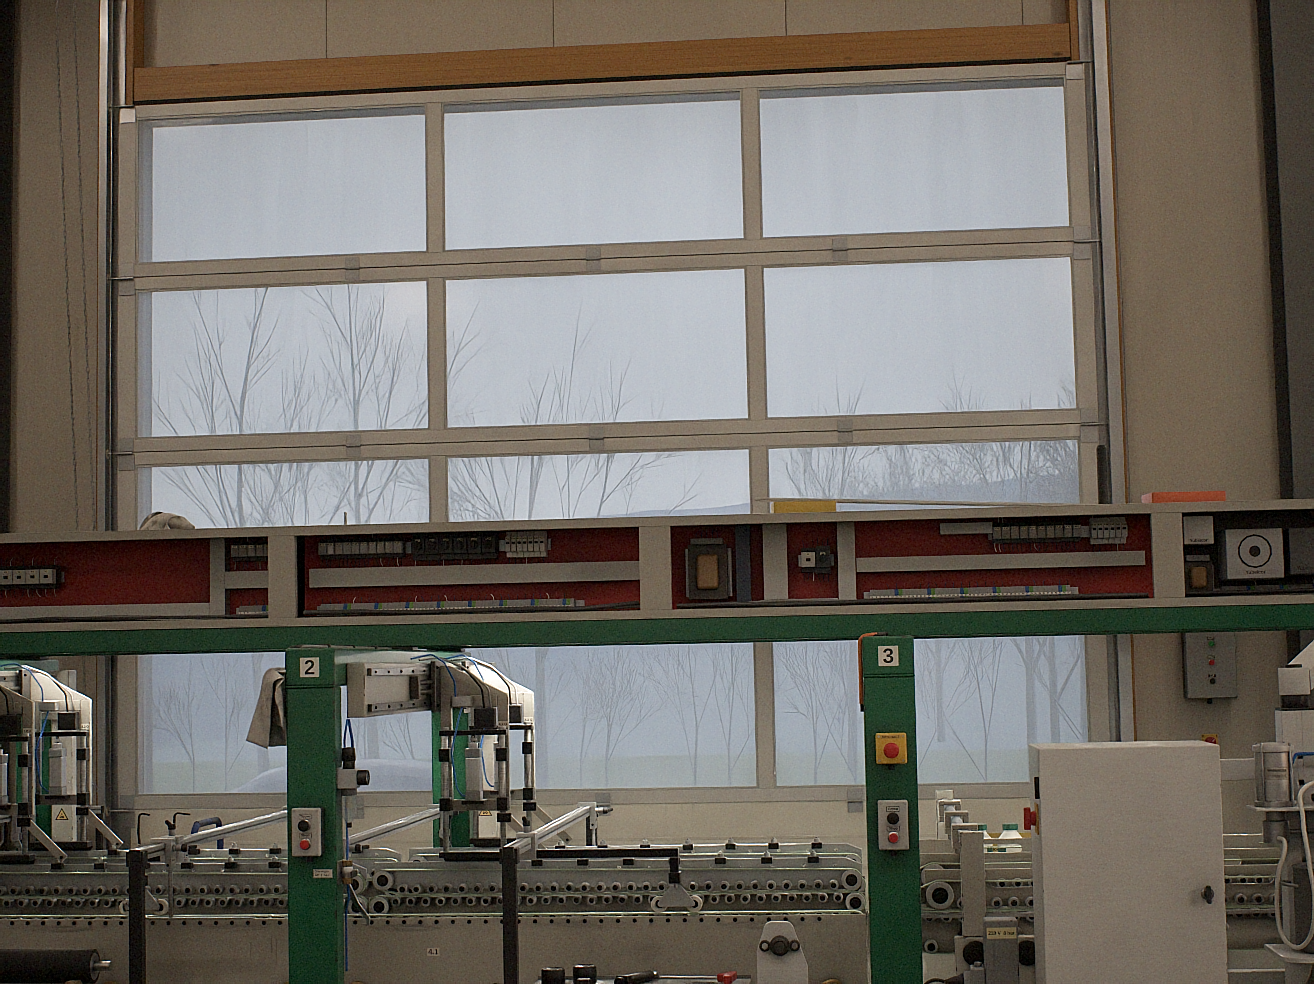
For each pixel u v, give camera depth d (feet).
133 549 22.526
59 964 18.465
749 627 21.058
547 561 22.081
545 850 19.099
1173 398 28.766
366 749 28.860
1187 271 28.886
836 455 28.558
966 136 28.736
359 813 28.748
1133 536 21.514
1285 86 27.977
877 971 17.411
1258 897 18.551
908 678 17.580
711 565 21.598
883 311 28.654
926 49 29.019
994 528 21.442
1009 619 20.815
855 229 28.781
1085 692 27.982
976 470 28.359
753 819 28.234
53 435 30.271
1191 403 28.737
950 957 23.308
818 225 28.835
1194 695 28.042
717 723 28.424
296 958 17.890
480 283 29.230
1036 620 20.788
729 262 28.874
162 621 21.641
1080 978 15.782
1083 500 28.149
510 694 22.740
